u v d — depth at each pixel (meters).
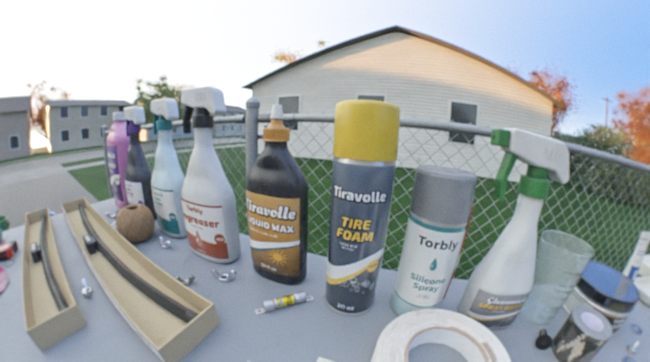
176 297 0.203
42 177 2.784
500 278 0.160
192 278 0.234
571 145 0.472
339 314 0.218
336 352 0.166
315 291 0.256
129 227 0.273
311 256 0.339
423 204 0.183
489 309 0.164
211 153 0.277
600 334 0.068
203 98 0.250
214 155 0.282
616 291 0.093
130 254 0.253
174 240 0.334
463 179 0.161
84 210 0.347
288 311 0.218
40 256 0.154
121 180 0.402
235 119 0.919
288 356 0.158
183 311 0.171
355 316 0.215
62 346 0.074
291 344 0.173
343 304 0.214
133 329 0.135
